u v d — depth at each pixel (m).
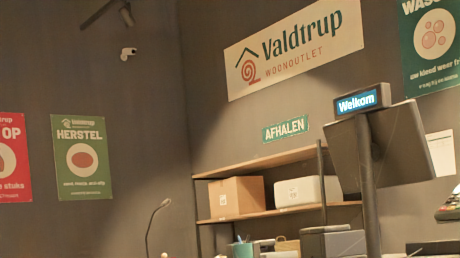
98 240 6.060
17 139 5.635
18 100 5.658
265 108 5.654
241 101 5.925
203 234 6.645
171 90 6.591
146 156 6.393
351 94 1.837
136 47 6.368
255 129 5.794
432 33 4.200
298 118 5.311
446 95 4.162
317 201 4.709
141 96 6.383
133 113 6.324
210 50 6.252
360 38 4.698
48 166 5.798
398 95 4.472
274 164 5.406
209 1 6.192
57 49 5.885
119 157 6.218
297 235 5.461
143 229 6.346
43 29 5.813
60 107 5.883
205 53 6.325
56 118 5.852
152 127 6.445
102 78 6.140
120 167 6.221
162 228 6.473
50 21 5.855
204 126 6.453
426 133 4.313
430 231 4.357
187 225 6.650
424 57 4.266
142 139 6.373
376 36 4.583
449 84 4.131
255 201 5.555
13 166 5.607
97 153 6.078
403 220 4.534
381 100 1.751
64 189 5.874
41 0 5.812
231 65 5.991
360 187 1.949
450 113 4.150
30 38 5.740
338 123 1.915
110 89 6.186
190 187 6.687
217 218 5.625
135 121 6.334
